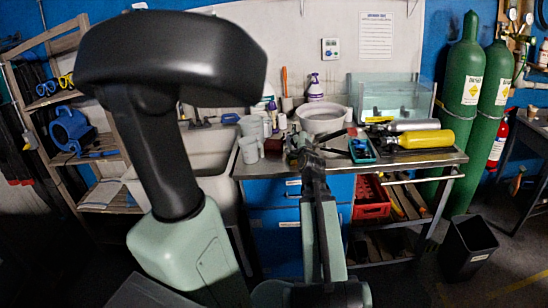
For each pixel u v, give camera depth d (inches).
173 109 9.17
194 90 7.02
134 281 9.79
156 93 7.50
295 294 17.63
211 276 11.42
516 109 57.99
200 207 10.66
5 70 34.42
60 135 48.78
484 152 54.01
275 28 49.68
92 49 6.21
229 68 6.59
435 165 38.18
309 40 51.05
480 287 47.90
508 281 46.66
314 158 30.19
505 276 48.14
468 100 46.84
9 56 33.25
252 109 51.18
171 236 9.35
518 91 54.92
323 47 50.86
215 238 11.54
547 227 56.62
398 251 54.14
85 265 61.96
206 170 62.27
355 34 50.10
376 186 55.42
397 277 55.79
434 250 60.71
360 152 40.28
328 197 24.95
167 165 9.27
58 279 52.11
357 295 17.04
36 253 57.64
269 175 38.96
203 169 62.14
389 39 50.24
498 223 63.66
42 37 32.56
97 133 61.33
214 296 11.79
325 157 41.31
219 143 58.69
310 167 29.05
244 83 7.25
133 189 42.57
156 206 9.73
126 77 6.02
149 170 8.68
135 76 5.98
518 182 58.25
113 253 66.12
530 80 51.66
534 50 47.88
